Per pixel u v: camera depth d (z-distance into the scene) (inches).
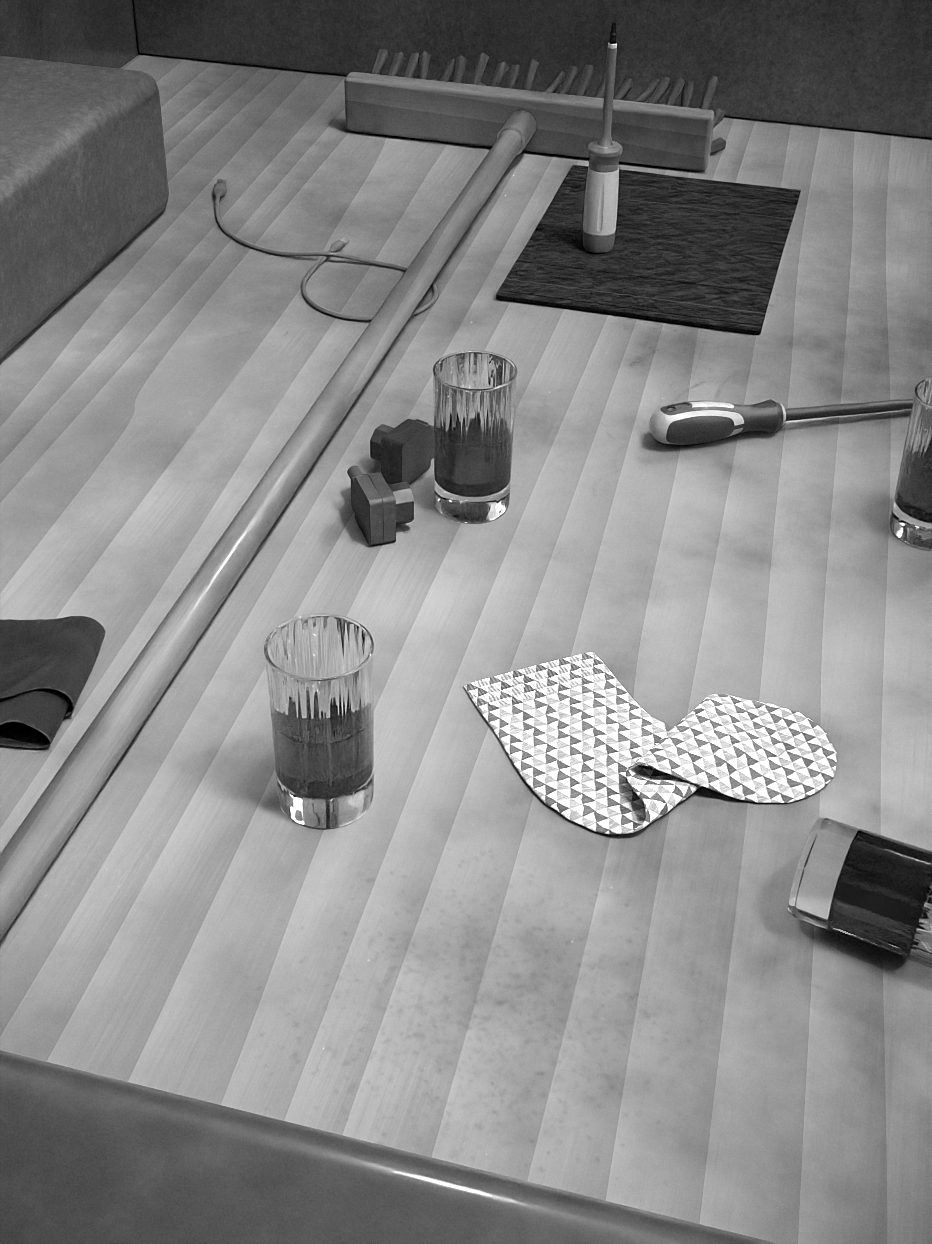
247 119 70.25
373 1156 9.27
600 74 71.71
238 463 46.96
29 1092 9.52
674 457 47.65
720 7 68.66
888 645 40.40
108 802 35.34
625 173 65.36
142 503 45.14
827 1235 27.12
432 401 50.15
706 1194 27.71
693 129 64.85
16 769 36.15
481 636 40.42
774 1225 27.25
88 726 37.38
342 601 41.53
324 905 32.98
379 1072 29.65
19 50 66.70
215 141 68.03
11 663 38.70
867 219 62.40
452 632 40.54
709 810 35.45
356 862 33.98
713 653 40.02
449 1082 29.50
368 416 49.32
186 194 63.30
